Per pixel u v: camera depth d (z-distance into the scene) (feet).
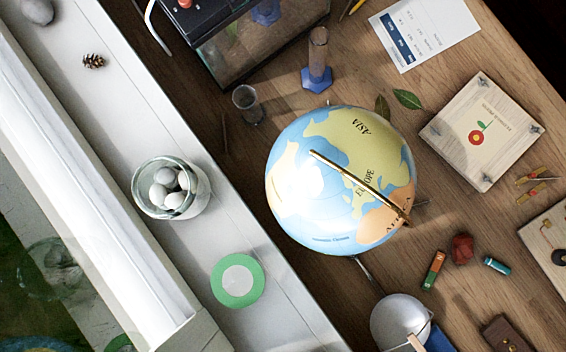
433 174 3.434
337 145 2.465
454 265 3.379
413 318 3.162
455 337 3.340
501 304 3.347
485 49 3.493
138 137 2.850
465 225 3.398
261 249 2.774
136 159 2.840
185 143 2.838
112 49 2.898
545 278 3.351
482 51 3.492
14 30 2.928
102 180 2.660
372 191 2.368
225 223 2.792
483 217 3.398
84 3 2.927
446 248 3.390
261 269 2.527
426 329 3.130
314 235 2.540
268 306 2.747
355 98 3.496
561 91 6.071
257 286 2.521
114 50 2.897
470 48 3.497
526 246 3.363
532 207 3.393
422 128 3.462
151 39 3.582
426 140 3.419
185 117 3.526
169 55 3.294
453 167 3.421
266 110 3.510
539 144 3.426
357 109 2.627
